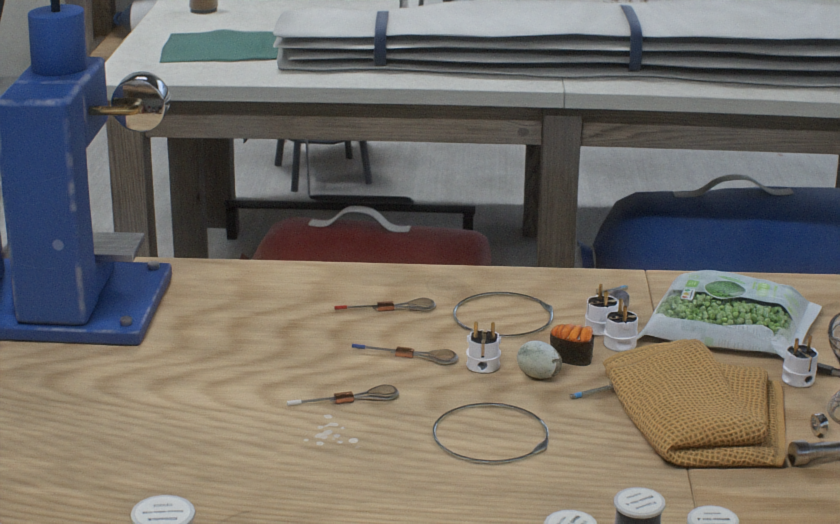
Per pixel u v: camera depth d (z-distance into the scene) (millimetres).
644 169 4861
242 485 1451
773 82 3109
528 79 3113
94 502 1414
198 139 3783
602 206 4556
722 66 3101
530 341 1659
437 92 3044
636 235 3499
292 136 3149
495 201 4583
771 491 1445
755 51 3095
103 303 1779
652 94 3033
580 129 3096
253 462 1491
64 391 1616
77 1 5186
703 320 1727
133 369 1668
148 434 1536
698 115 3095
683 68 3172
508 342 1743
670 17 3210
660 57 3147
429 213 4488
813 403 1609
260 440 1531
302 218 3582
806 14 3237
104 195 4601
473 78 3114
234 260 1950
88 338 1717
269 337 1747
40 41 1677
